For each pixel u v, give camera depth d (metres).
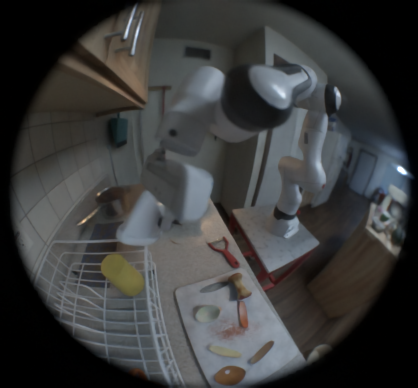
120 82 0.185
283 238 0.545
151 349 0.097
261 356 0.086
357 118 1.309
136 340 0.106
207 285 0.255
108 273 0.149
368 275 0.267
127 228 0.156
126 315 0.152
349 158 3.572
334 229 1.543
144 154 1.343
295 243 0.509
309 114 0.325
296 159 0.449
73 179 0.316
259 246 0.508
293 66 0.116
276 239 0.541
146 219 0.178
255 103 0.107
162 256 0.327
